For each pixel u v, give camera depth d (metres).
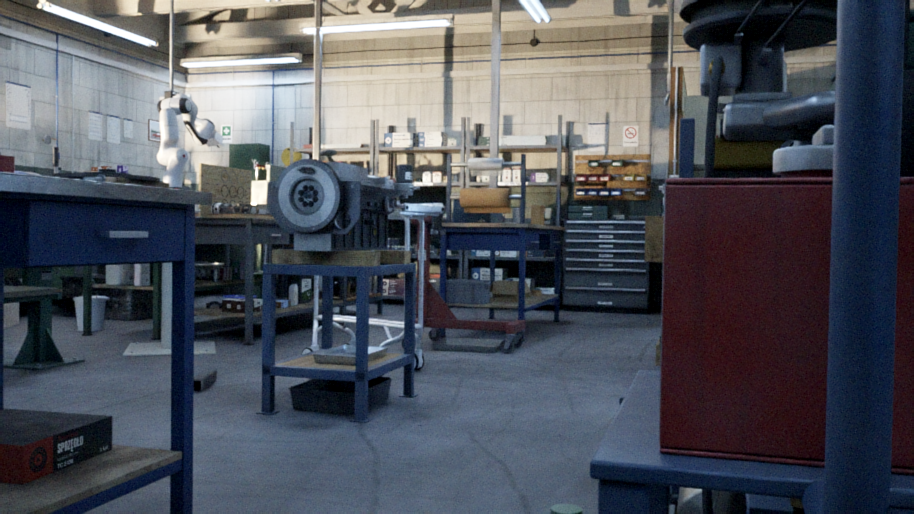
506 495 2.430
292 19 9.441
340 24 8.005
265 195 7.711
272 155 9.944
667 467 0.500
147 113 9.633
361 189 3.543
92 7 8.766
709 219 0.518
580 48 8.923
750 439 0.514
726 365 0.517
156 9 8.565
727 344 0.516
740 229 0.513
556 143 9.020
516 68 9.129
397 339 4.407
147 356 5.025
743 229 0.512
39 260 1.628
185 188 6.376
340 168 3.388
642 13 8.351
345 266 3.362
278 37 9.949
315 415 3.463
